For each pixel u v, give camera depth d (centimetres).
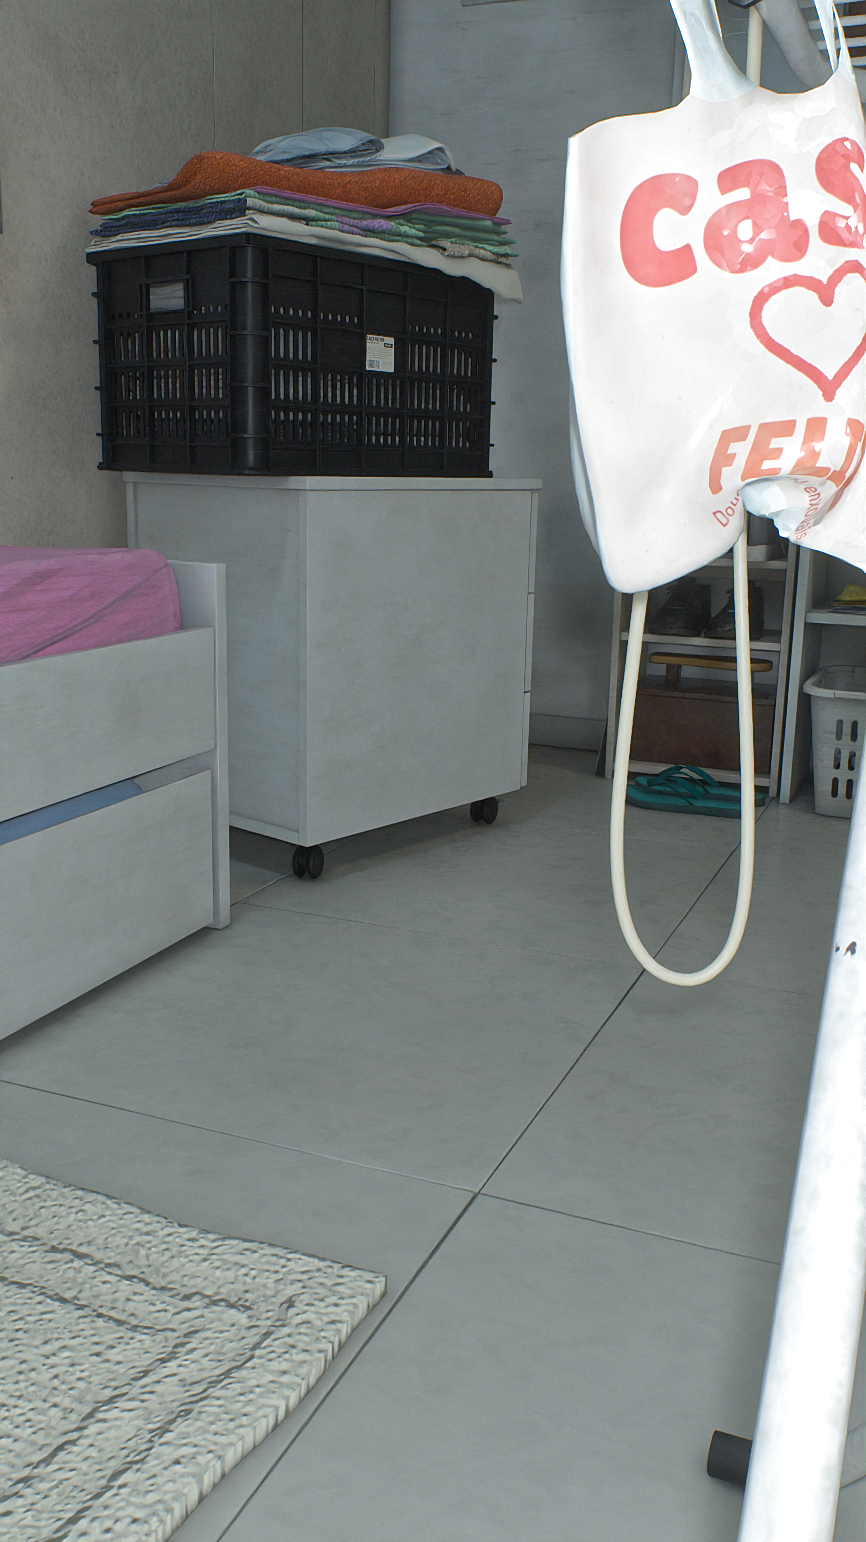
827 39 48.8
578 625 300.2
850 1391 34.2
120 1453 85.6
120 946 162.7
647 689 274.0
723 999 163.6
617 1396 93.4
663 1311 102.9
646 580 51.4
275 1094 136.6
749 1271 108.3
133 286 194.7
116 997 160.1
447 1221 114.4
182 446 193.2
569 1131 130.4
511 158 285.5
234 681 205.7
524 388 294.3
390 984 165.9
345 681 200.5
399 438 206.3
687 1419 91.3
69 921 152.9
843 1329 34.4
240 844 224.1
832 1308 34.5
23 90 189.2
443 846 226.0
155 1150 125.0
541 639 304.2
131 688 159.1
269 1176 120.9
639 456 49.0
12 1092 135.7
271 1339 96.4
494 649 226.5
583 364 46.7
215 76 231.7
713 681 286.1
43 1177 116.9
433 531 209.9
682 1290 105.6
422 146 208.2
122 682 157.4
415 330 205.0
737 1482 85.1
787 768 258.8
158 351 193.3
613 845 69.9
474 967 172.1
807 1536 32.4
